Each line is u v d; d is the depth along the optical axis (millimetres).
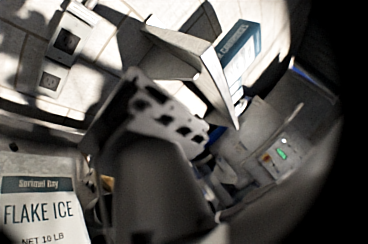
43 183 202
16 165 188
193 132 79
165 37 219
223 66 324
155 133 72
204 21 386
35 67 261
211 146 1460
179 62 271
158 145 70
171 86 548
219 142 1405
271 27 579
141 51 378
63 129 351
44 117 369
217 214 317
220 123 867
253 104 1143
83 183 338
